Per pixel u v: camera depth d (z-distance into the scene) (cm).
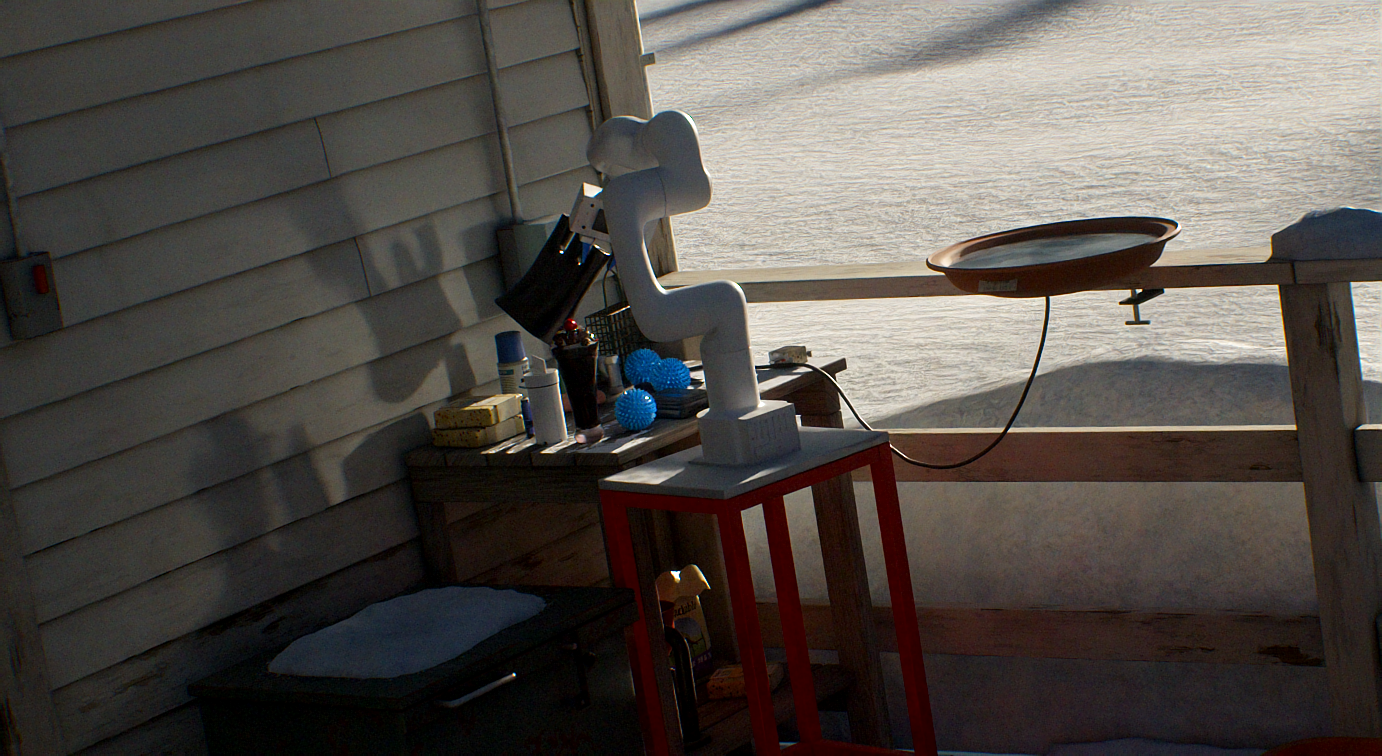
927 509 612.7
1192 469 547.1
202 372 512.3
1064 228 544.6
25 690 477.2
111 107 497.4
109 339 496.1
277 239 526.0
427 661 485.0
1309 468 532.0
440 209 558.4
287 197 529.1
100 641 493.2
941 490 613.1
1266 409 579.1
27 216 482.5
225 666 514.9
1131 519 582.7
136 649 499.0
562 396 562.0
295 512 528.3
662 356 599.8
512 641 492.7
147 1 502.4
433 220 558.1
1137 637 561.3
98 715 492.5
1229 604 567.3
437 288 558.4
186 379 509.4
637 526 528.0
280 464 527.2
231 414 518.4
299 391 531.2
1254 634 548.4
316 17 534.2
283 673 493.1
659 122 516.9
